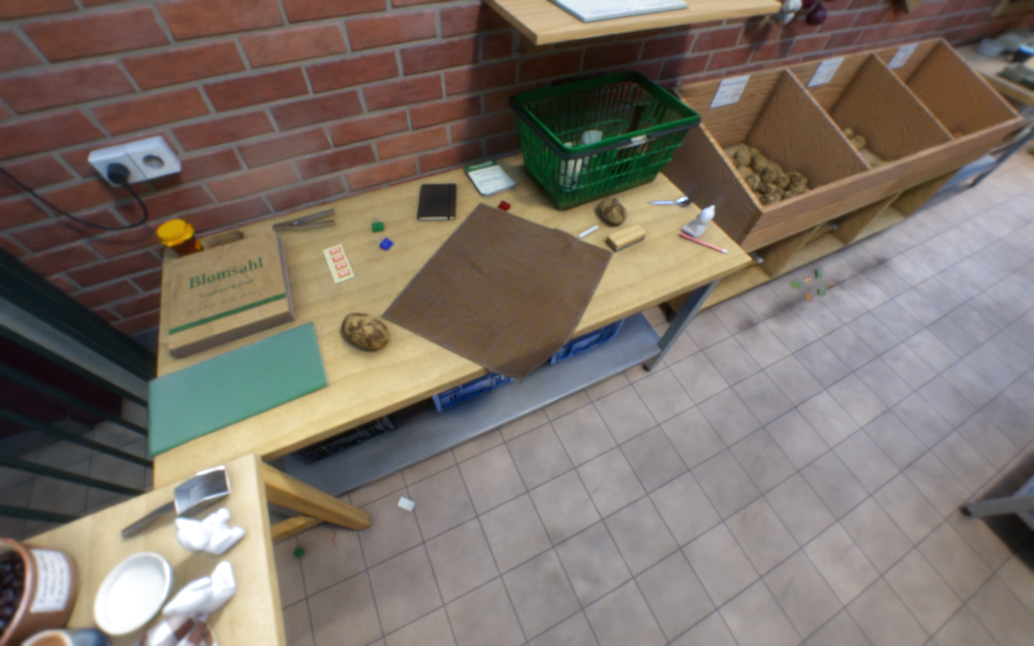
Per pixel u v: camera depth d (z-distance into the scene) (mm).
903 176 1540
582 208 1175
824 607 1228
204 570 589
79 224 911
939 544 1339
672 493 1425
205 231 1072
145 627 544
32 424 818
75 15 658
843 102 1846
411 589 1232
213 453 738
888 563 1303
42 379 1227
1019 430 1594
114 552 595
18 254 897
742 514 1388
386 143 1110
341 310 938
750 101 1588
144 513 629
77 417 1412
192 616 546
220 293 906
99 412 1009
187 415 772
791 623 1203
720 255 1085
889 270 2113
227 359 845
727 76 1449
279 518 1332
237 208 1061
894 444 1548
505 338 908
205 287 914
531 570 1274
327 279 990
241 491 657
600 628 1189
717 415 1602
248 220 1105
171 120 841
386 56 936
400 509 1366
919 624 1203
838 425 1590
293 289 969
